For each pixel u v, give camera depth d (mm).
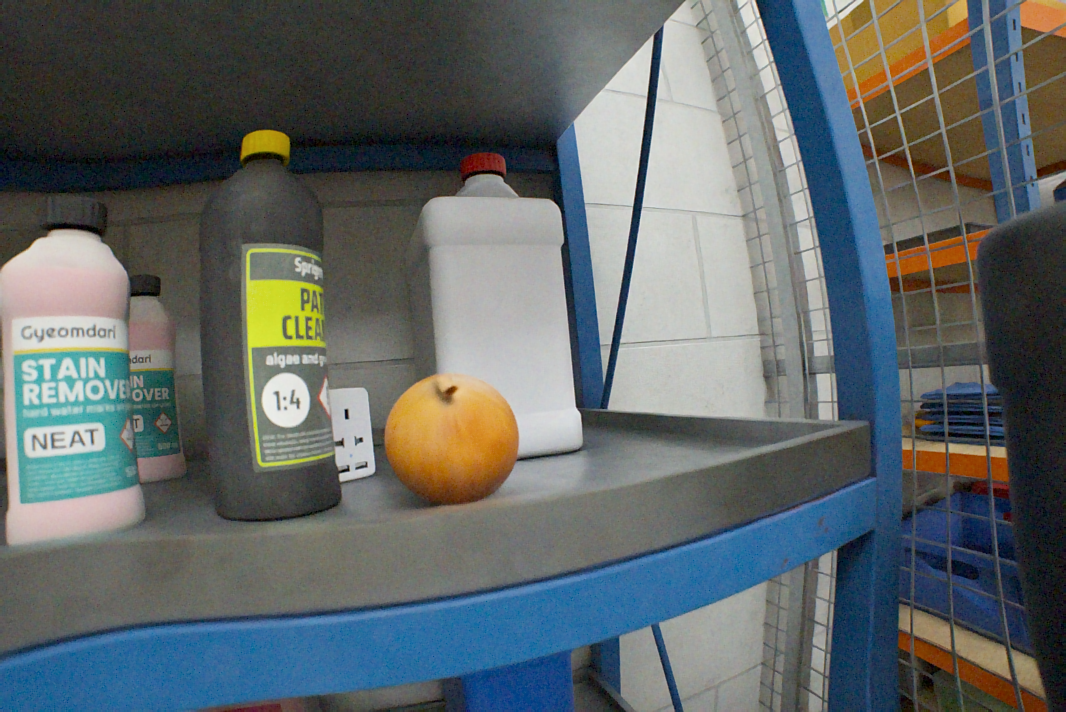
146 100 421
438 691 649
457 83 517
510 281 439
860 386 279
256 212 264
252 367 260
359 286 659
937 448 743
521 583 197
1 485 389
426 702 641
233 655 152
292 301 277
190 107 452
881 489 267
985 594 474
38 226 516
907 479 1026
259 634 156
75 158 497
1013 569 667
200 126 495
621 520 207
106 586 141
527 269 445
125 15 318
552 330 448
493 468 268
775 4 294
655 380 791
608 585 202
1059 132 1004
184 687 145
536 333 443
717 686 806
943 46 649
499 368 431
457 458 258
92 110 419
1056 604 159
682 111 855
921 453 755
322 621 165
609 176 791
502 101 568
